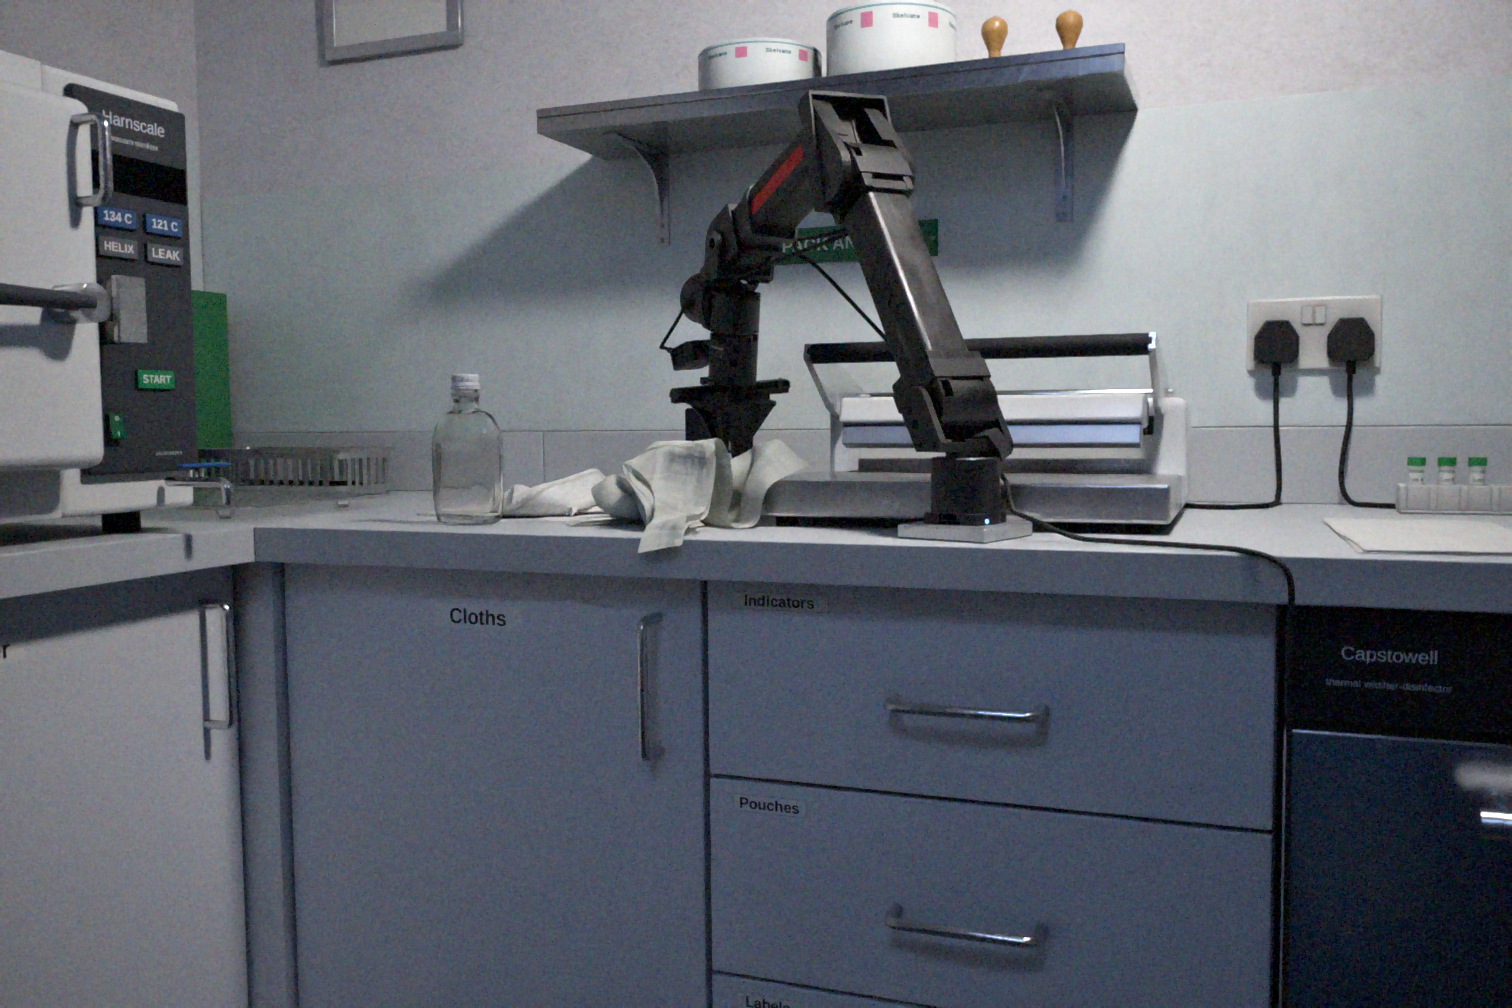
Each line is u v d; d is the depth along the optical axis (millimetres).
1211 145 1528
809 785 1165
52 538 1202
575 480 1413
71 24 1874
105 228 1176
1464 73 1428
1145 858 1050
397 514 1465
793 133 1665
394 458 1958
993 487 1099
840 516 1224
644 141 1704
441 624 1293
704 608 1192
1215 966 1035
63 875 1175
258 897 1388
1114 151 1569
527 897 1276
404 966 1338
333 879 1366
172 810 1293
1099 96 1487
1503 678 933
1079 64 1397
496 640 1270
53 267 1077
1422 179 1448
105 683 1215
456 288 1933
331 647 1347
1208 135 1528
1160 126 1548
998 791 1092
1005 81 1428
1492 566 909
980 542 1066
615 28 1810
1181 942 1044
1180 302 1552
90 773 1201
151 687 1266
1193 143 1535
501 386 1915
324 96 2003
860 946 1148
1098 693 1056
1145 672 1041
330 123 2002
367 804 1343
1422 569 925
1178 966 1046
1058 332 1608
